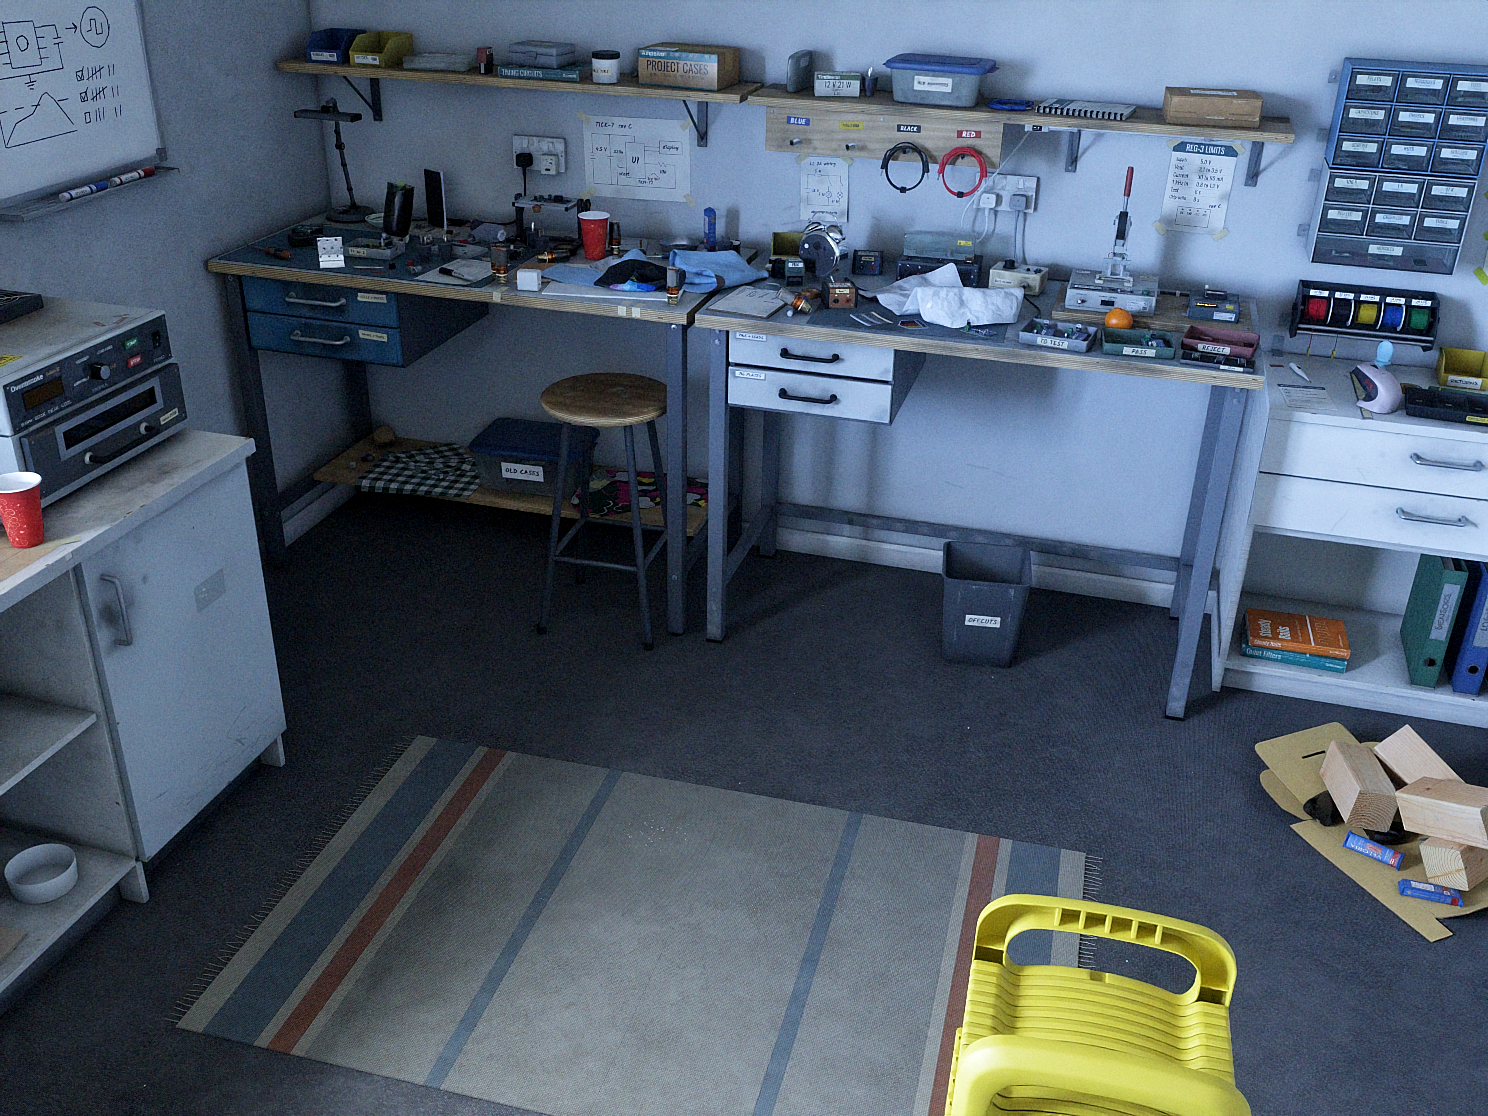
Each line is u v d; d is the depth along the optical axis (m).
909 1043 2.410
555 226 3.857
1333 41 3.135
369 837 2.871
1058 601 3.847
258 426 3.704
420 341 3.573
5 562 2.249
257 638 2.889
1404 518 3.083
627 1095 2.296
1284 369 3.331
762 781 3.079
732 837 2.897
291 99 3.761
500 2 3.625
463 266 3.477
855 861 2.838
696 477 4.078
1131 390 3.608
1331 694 3.405
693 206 3.719
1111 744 3.237
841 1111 2.277
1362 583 3.634
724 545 3.488
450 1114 2.259
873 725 3.284
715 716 3.303
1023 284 3.348
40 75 2.894
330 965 2.544
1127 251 3.459
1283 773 3.092
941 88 3.239
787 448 3.955
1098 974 1.601
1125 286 3.238
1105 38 3.263
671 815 2.958
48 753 2.386
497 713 3.294
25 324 2.539
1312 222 3.269
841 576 3.949
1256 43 3.180
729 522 4.021
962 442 3.800
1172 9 3.197
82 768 2.563
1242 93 3.146
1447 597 3.207
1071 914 1.584
